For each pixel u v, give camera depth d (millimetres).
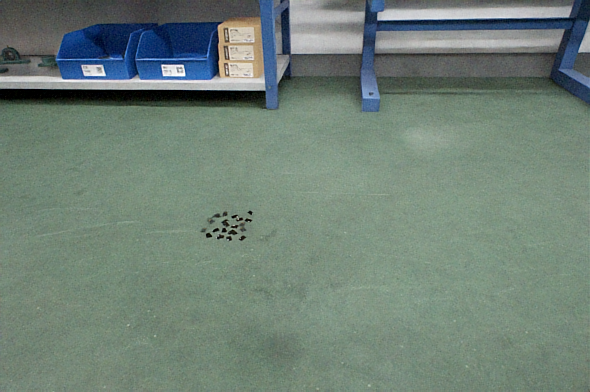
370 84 1503
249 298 667
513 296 653
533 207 867
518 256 735
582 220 822
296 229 827
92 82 1481
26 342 605
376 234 804
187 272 726
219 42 1402
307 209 888
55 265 754
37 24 1835
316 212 877
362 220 846
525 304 638
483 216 845
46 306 666
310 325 616
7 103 1608
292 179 1006
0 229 860
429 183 967
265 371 551
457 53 1672
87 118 1430
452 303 644
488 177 983
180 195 957
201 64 1415
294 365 558
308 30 1701
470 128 1243
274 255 759
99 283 709
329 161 1083
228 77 1463
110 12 1764
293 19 1684
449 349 572
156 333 612
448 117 1326
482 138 1177
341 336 597
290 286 688
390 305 645
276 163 1083
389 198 916
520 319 613
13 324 636
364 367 552
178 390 531
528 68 1669
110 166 1100
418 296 659
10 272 741
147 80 1469
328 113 1394
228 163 1092
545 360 552
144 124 1362
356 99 1511
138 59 1426
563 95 1474
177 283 703
